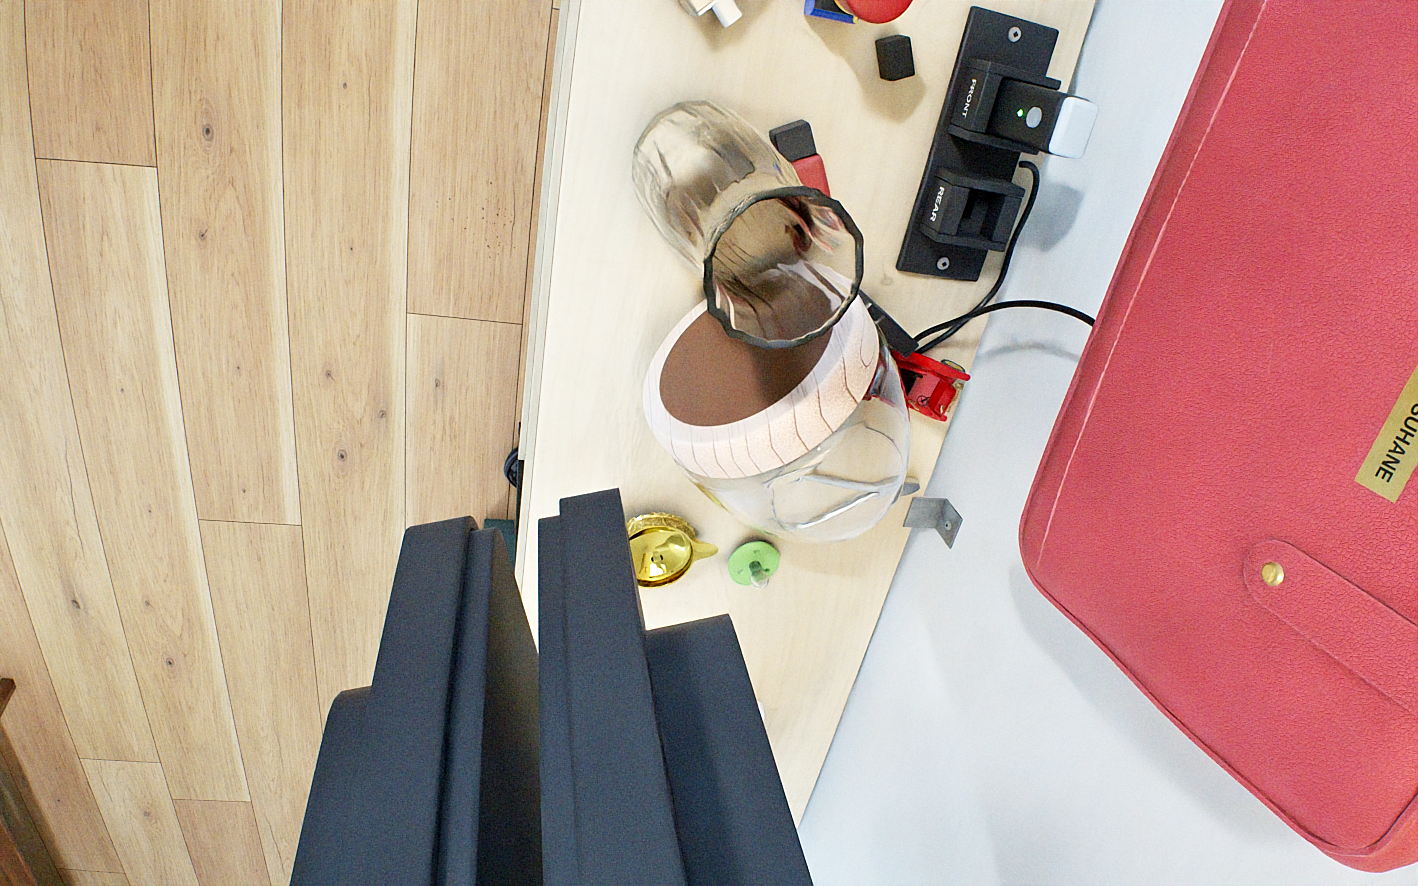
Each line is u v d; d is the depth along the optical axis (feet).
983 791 1.914
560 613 0.183
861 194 1.701
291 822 6.432
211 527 4.933
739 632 2.279
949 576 2.142
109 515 4.743
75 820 5.992
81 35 3.466
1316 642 0.732
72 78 3.549
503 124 4.121
